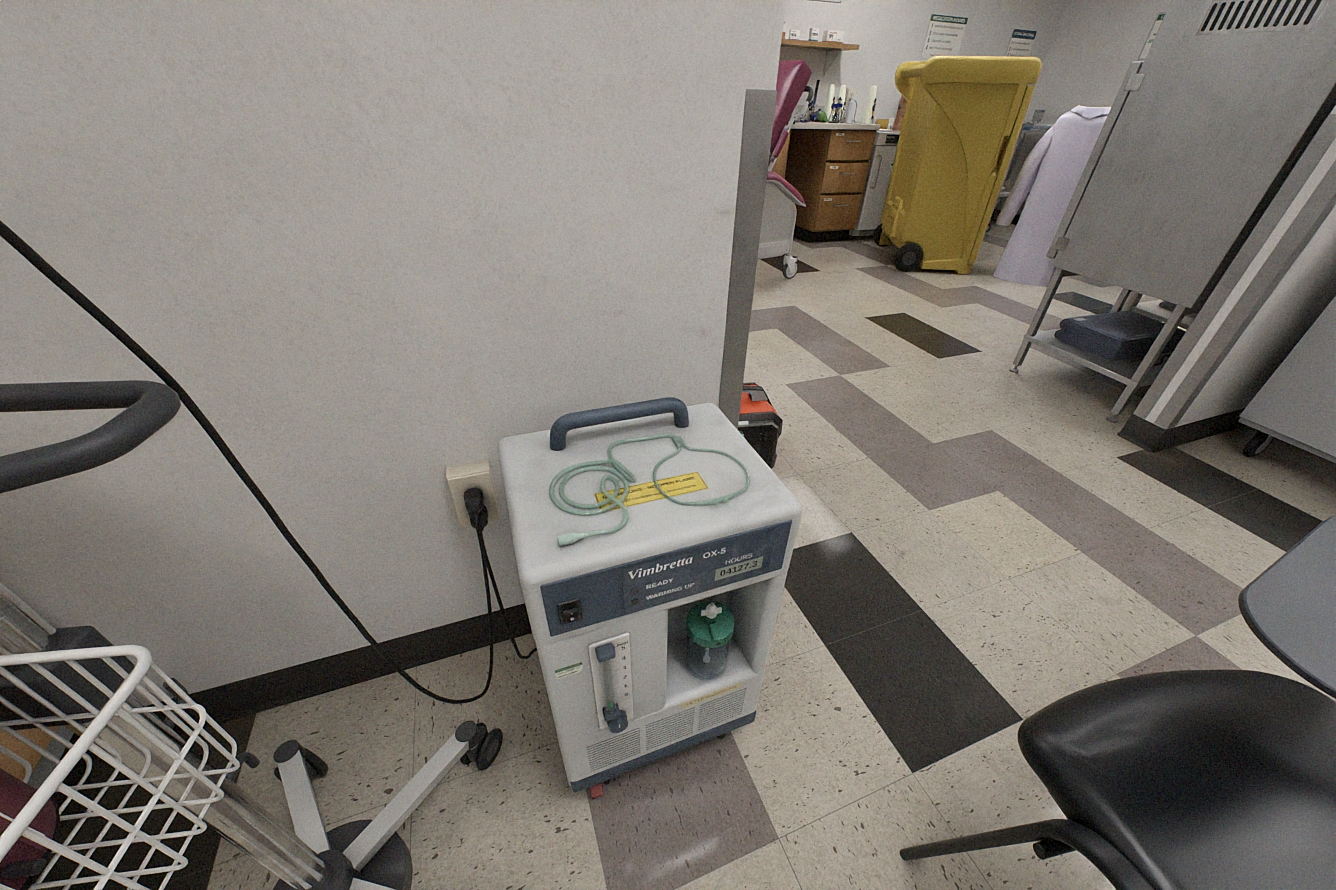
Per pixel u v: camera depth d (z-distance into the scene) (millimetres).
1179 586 1415
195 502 784
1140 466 1882
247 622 937
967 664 1197
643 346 913
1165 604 1362
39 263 332
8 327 596
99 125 534
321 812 915
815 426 2034
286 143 594
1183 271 1816
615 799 947
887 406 2185
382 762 985
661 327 905
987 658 1212
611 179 741
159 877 834
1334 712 676
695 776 983
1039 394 2322
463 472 890
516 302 790
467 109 636
